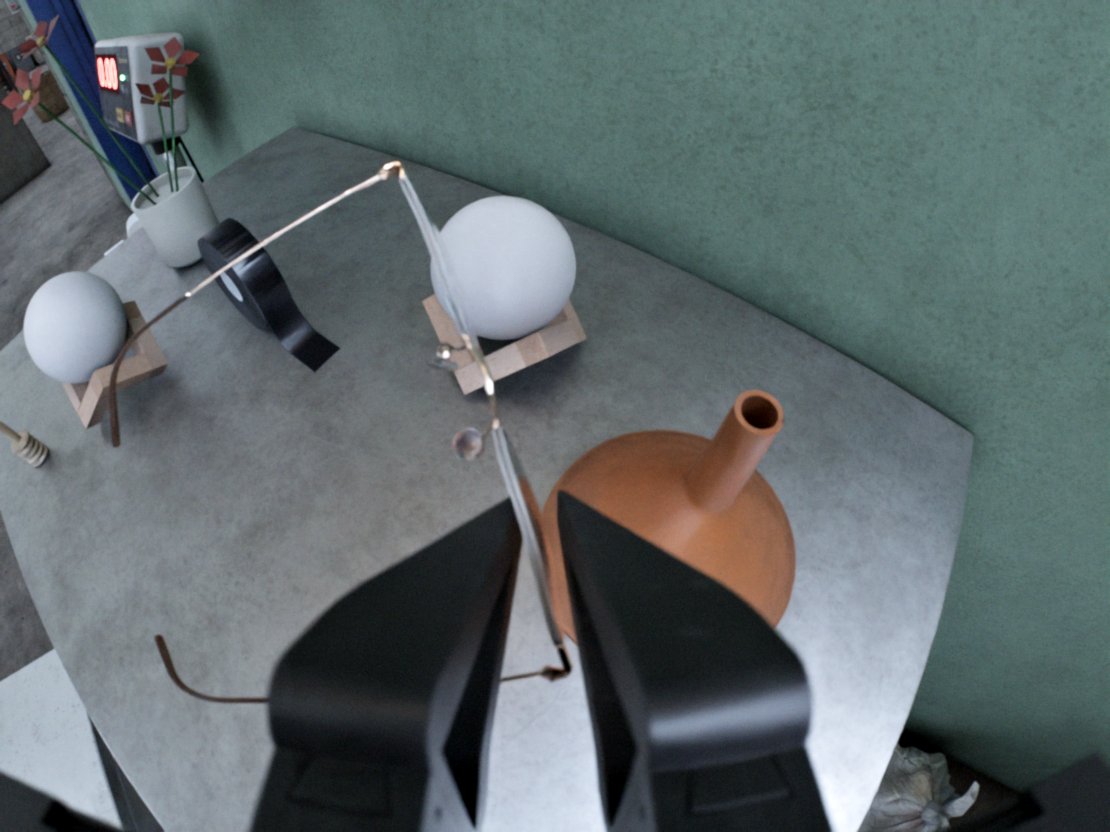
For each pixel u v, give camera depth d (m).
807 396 0.314
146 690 0.199
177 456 0.282
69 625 0.211
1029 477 0.287
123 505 0.260
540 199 0.422
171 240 0.356
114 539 0.246
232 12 0.440
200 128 0.727
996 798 0.655
